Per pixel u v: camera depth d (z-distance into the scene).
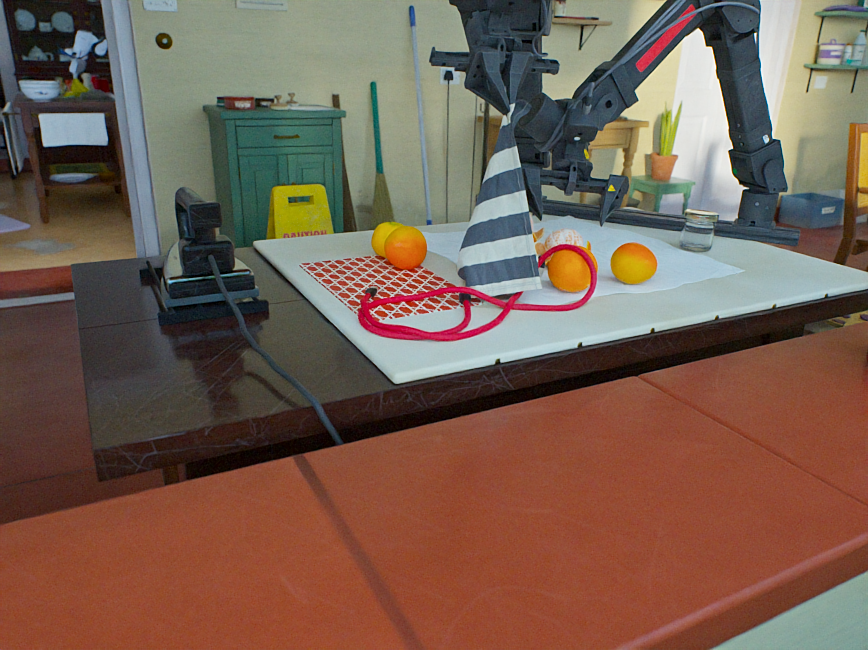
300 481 0.538
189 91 3.065
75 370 2.480
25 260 3.720
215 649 0.385
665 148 4.198
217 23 3.024
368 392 0.666
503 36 0.851
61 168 5.059
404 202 3.747
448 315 0.837
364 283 0.940
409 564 0.454
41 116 4.195
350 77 3.377
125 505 0.504
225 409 0.626
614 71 1.032
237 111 2.813
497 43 0.850
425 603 0.422
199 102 3.100
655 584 0.443
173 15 2.936
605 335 0.796
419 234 0.989
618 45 4.045
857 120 5.312
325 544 0.470
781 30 4.693
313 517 0.497
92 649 0.382
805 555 0.473
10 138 4.668
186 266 0.804
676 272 1.030
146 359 0.722
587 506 0.519
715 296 0.935
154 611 0.410
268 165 2.971
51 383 2.380
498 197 0.856
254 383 0.677
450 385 0.706
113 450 0.565
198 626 0.400
